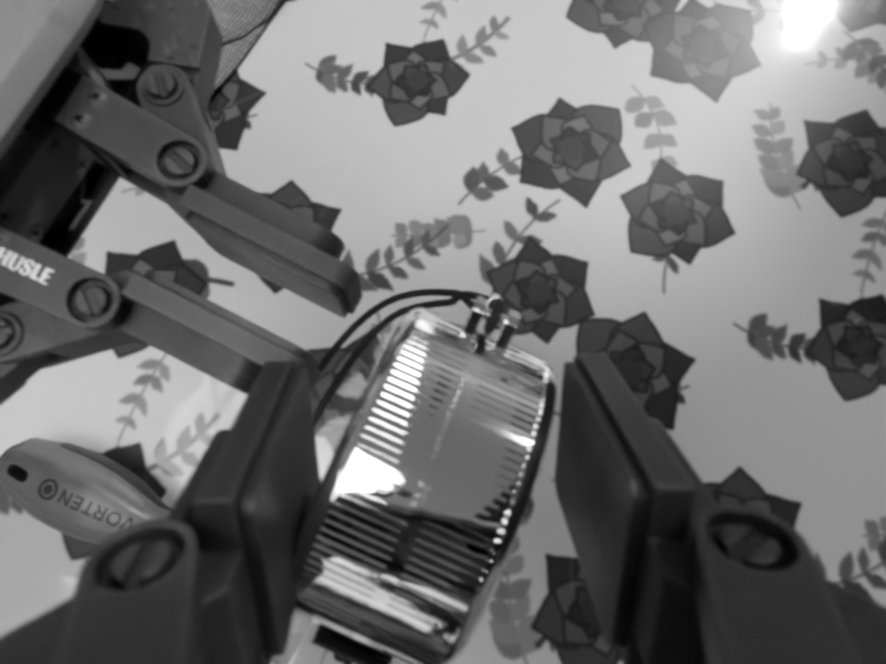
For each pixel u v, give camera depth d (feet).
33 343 0.404
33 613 0.964
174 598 0.197
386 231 1.095
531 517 0.989
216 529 0.235
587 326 1.055
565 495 0.356
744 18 1.182
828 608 0.189
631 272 1.075
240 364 0.413
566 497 0.354
